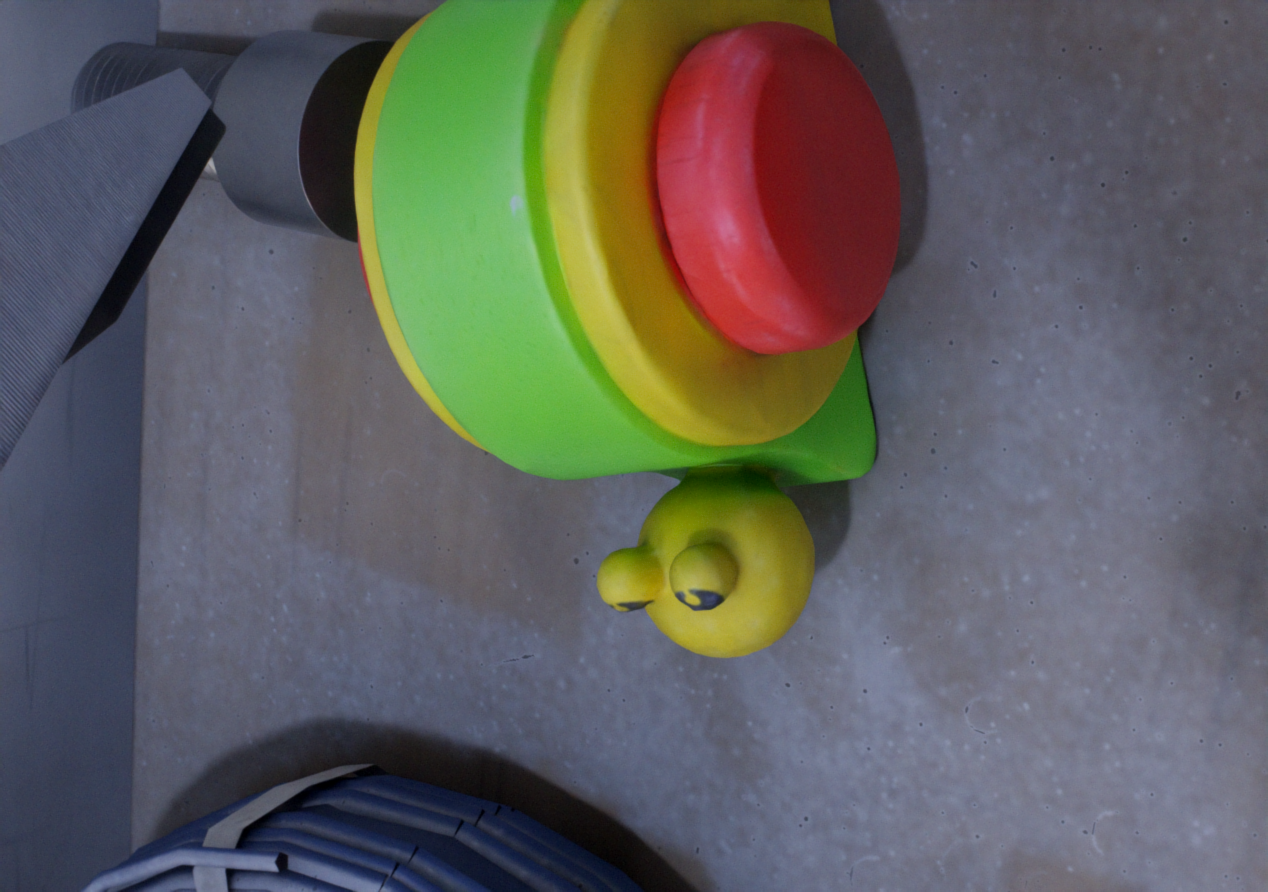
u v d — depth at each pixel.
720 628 0.285
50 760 0.424
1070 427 0.290
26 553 0.405
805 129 0.262
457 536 0.354
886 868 0.320
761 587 0.284
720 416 0.265
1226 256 0.273
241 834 0.344
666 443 0.267
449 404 0.270
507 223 0.252
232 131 0.322
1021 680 0.301
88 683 0.428
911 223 0.297
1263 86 0.266
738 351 0.269
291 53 0.321
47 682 0.418
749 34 0.260
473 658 0.357
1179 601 0.286
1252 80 0.267
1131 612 0.290
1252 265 0.271
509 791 0.358
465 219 0.256
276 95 0.317
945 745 0.310
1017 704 0.302
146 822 0.412
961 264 0.294
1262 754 0.283
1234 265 0.273
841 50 0.273
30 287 0.103
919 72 0.292
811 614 0.319
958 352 0.297
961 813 0.311
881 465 0.307
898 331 0.301
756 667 0.326
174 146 0.131
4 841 0.418
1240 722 0.284
